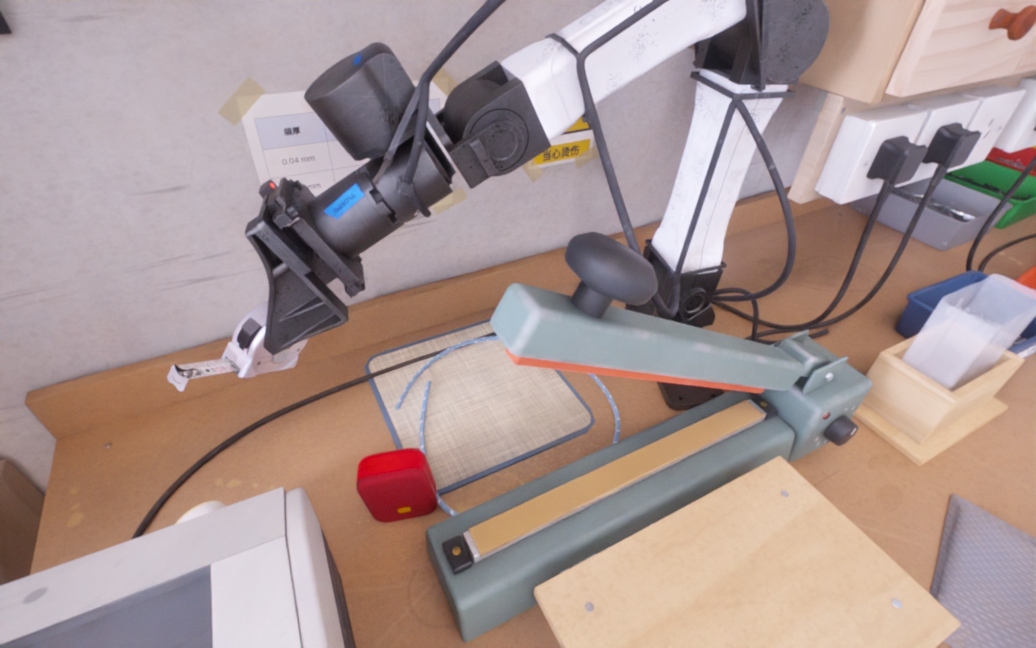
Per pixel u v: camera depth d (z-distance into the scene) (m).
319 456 0.550
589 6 0.589
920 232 0.913
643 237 0.817
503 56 0.576
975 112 0.574
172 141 0.478
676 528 0.420
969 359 0.608
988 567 0.465
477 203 0.671
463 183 0.644
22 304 0.497
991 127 0.606
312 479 0.529
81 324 0.532
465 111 0.391
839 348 0.697
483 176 0.402
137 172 0.479
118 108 0.446
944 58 0.464
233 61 0.464
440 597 0.442
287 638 0.266
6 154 0.429
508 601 0.407
